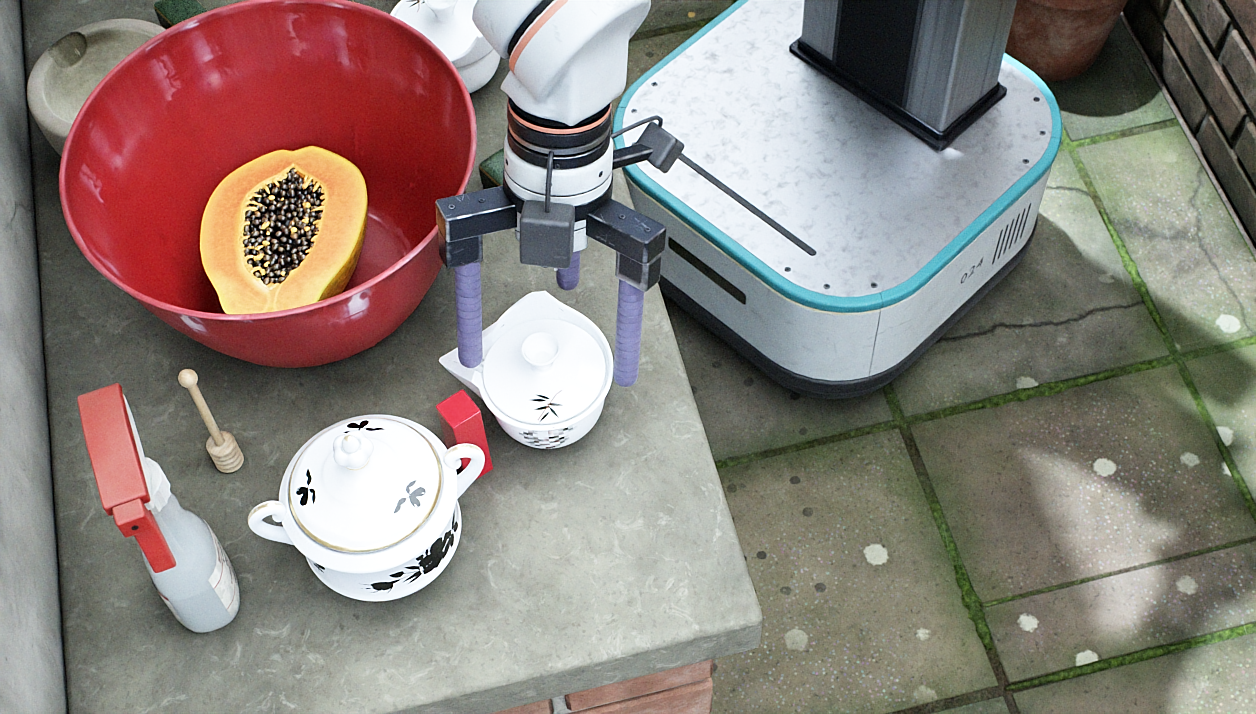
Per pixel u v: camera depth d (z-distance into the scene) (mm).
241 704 1002
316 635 1023
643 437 1087
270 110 1161
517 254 1171
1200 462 2041
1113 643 1921
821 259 1903
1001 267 2091
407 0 1226
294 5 1105
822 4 1975
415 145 1145
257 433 1102
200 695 1006
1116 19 2300
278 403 1114
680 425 1091
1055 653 1917
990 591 1963
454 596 1033
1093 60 2372
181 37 1099
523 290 1154
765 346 2022
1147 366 2118
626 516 1057
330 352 1057
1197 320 2151
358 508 946
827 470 2059
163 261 1126
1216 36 2171
